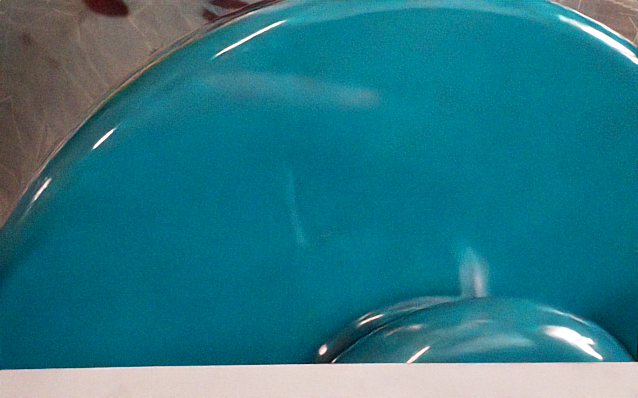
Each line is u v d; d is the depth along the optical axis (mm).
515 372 63
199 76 106
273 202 113
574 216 127
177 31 132
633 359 115
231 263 114
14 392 59
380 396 59
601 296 133
